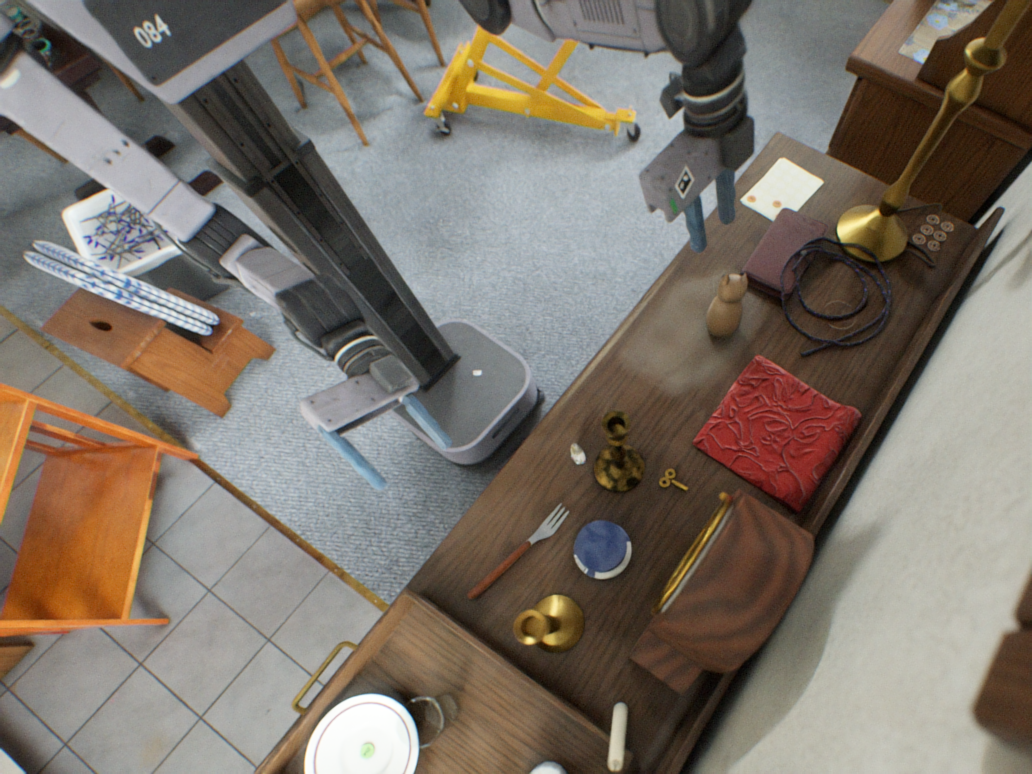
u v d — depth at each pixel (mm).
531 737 552
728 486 652
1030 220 638
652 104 2058
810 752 324
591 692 573
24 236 1812
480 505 639
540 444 666
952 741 217
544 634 439
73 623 1167
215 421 1600
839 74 2126
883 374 705
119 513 1366
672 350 713
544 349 1697
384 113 2022
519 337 1710
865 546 463
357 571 1461
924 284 754
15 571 1317
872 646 334
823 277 755
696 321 728
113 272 1201
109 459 1413
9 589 1303
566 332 1719
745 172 817
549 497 644
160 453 1432
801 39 2191
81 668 1372
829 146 1094
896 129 969
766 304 739
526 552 622
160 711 1342
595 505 641
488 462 1454
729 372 703
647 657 537
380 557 1475
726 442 665
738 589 376
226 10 482
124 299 1224
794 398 686
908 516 413
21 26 1455
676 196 443
